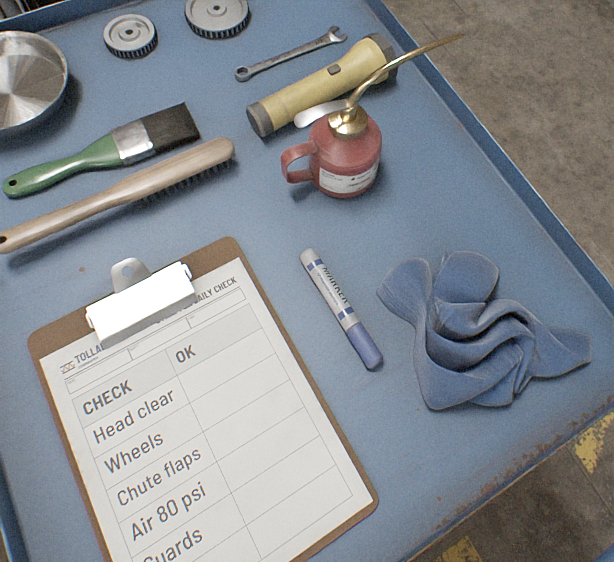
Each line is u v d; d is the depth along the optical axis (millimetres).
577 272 727
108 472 576
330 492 583
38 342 630
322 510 575
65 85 750
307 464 594
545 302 705
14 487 566
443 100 839
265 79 834
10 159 738
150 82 814
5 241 656
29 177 711
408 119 820
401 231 735
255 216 728
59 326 640
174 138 755
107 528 553
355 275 701
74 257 683
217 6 875
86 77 809
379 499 587
